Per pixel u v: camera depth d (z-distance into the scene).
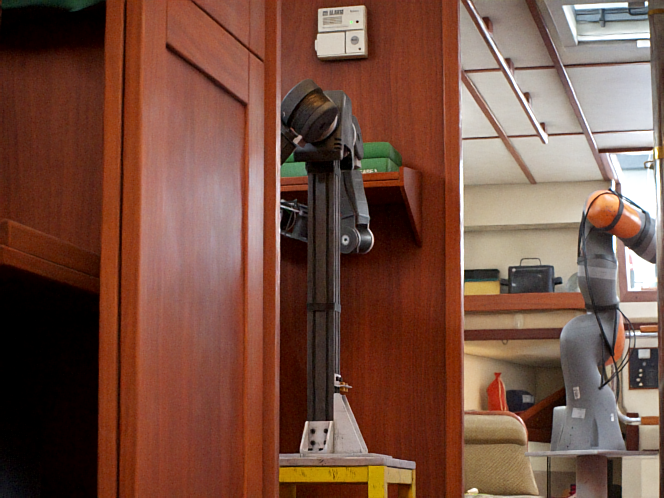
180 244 1.807
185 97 1.828
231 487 1.968
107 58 1.699
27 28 2.248
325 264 3.546
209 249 1.903
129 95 1.689
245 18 2.033
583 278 5.451
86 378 2.188
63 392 2.196
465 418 7.318
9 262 1.751
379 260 4.046
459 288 3.973
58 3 2.170
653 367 8.113
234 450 1.982
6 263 1.745
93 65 2.215
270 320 2.121
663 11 4.589
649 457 7.474
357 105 4.087
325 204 3.554
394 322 4.025
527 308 8.253
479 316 8.387
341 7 4.085
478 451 7.256
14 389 2.216
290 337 4.096
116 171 1.687
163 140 1.744
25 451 2.038
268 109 2.140
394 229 4.040
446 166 4.001
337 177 3.588
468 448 7.274
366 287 4.050
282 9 4.159
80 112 2.216
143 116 1.687
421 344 4.003
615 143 7.388
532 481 7.182
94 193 2.202
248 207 2.035
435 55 4.039
